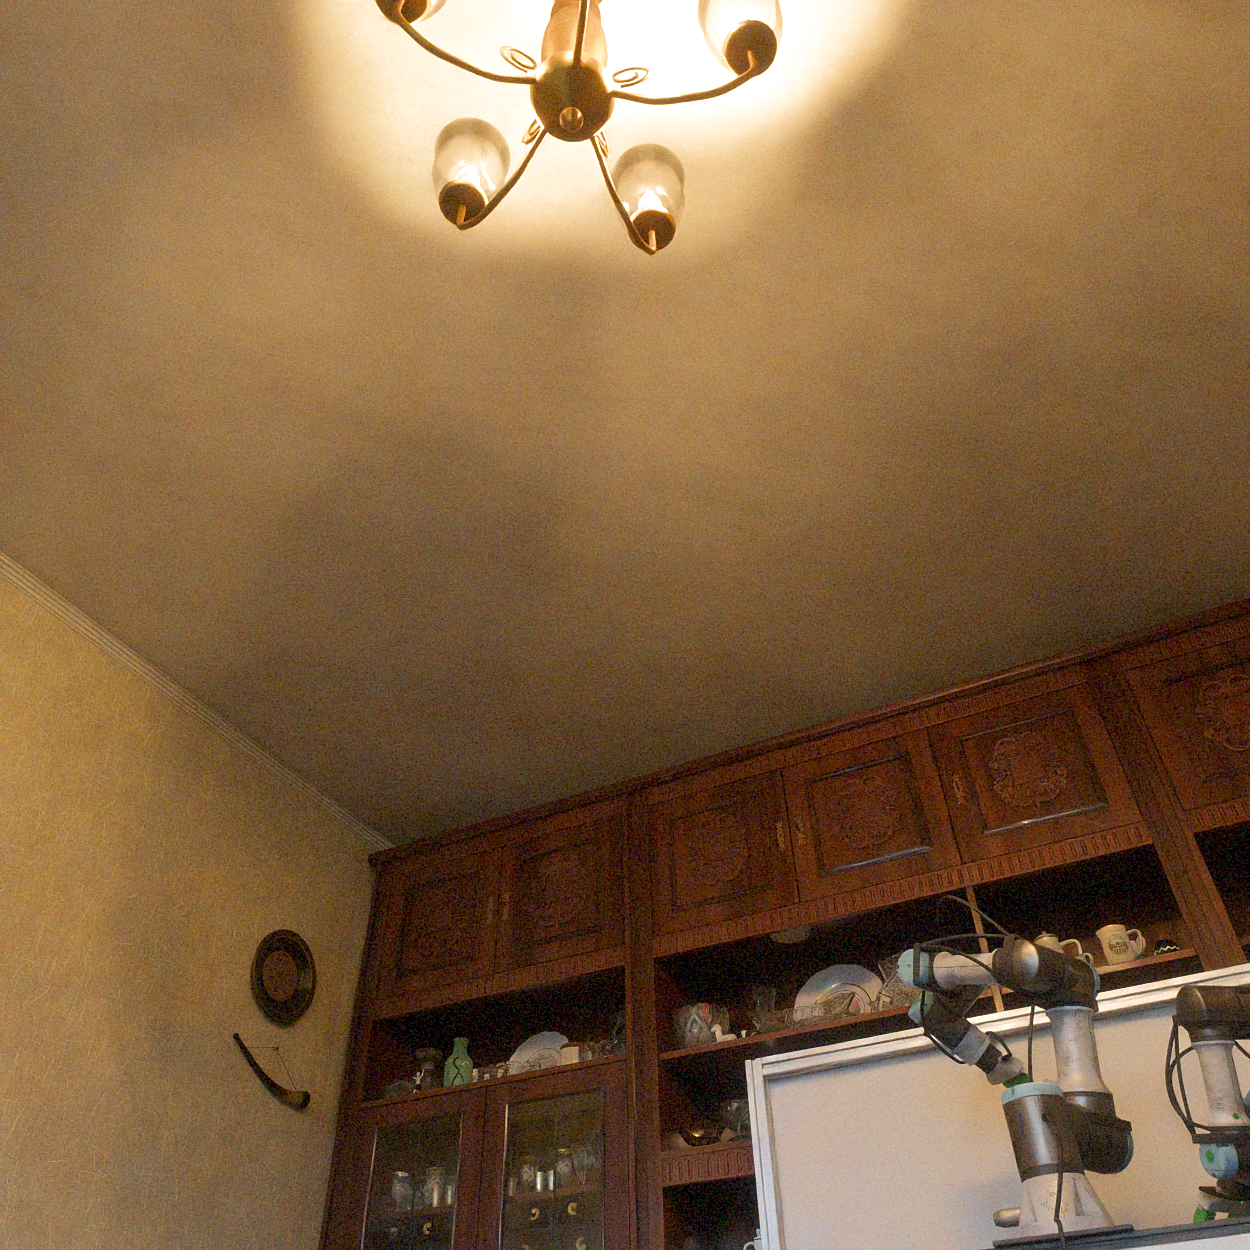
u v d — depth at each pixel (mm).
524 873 3308
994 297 2159
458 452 2440
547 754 3397
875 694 3192
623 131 1884
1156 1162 1920
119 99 1816
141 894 2750
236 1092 2828
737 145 1908
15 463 2430
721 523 2633
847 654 3042
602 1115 2691
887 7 1735
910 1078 2212
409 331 2190
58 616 2781
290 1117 2978
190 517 2574
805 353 2255
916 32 1766
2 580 2657
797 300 2156
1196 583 2843
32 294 2100
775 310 2173
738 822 3058
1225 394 2359
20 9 1701
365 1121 3012
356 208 1982
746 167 1940
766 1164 2201
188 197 1956
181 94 1813
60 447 2398
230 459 2439
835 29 1760
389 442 2413
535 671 3068
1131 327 2220
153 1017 2660
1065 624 2962
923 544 2705
